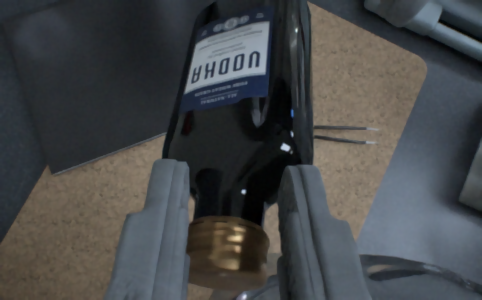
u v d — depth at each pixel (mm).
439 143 394
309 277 89
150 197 105
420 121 396
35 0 391
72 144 355
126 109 363
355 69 396
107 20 376
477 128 399
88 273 347
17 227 350
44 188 357
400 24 114
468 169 391
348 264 92
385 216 378
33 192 356
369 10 413
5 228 354
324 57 396
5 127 369
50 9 374
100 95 364
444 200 384
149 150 369
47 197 356
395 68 399
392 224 377
